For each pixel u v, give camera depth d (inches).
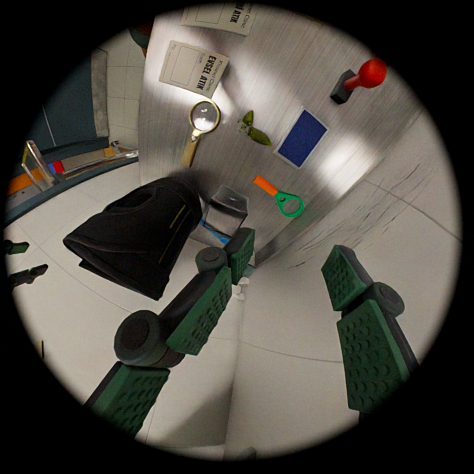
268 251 13.06
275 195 8.94
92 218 3.33
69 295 4.95
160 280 5.19
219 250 2.09
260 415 2.95
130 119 25.12
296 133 5.35
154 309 9.21
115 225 3.63
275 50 2.29
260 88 4.11
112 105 19.67
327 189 7.44
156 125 6.03
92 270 4.67
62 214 7.92
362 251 4.16
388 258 2.80
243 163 7.93
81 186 11.96
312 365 3.43
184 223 7.96
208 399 5.03
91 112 15.71
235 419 3.57
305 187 8.34
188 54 2.61
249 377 6.04
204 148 7.38
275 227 12.08
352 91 2.42
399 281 2.07
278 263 11.18
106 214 3.66
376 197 3.91
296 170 7.54
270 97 4.41
